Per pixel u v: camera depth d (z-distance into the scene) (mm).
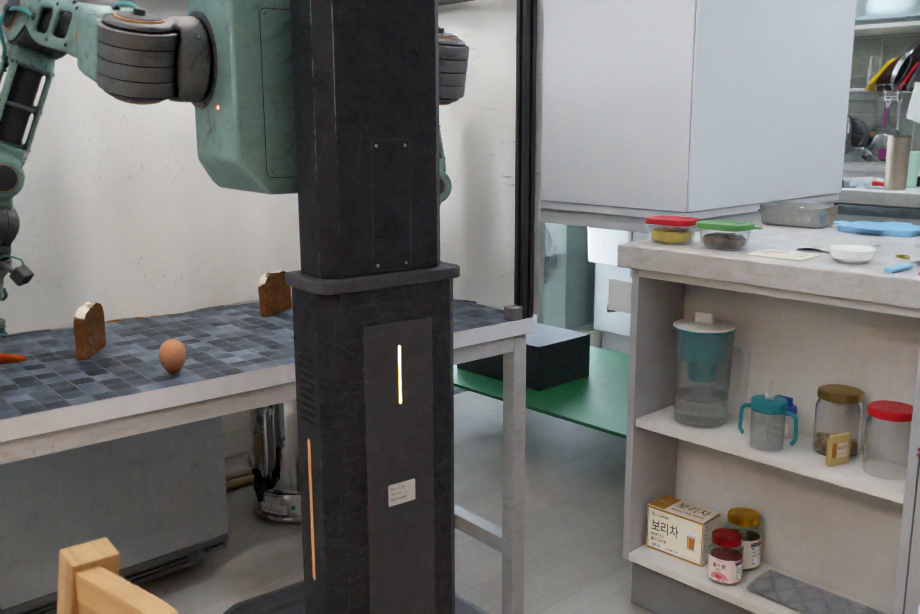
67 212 1799
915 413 1585
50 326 1824
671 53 2278
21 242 1773
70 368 1536
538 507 2704
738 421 1885
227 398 1506
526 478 2921
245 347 1672
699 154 2309
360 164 1202
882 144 3648
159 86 1212
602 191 2495
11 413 1303
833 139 2793
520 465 1974
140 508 2114
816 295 1686
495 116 1957
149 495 2125
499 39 1917
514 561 2009
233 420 3115
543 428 3388
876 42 3927
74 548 652
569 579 2283
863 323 1812
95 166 1832
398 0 1197
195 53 1219
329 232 1200
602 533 2534
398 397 1278
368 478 1269
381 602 1318
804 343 1909
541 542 2482
